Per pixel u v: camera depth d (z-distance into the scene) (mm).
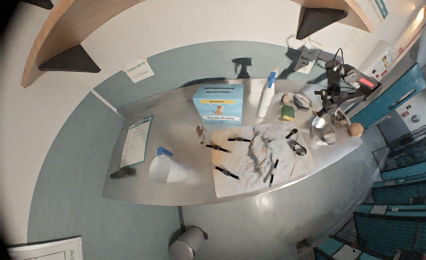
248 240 738
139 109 389
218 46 289
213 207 913
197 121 419
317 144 409
